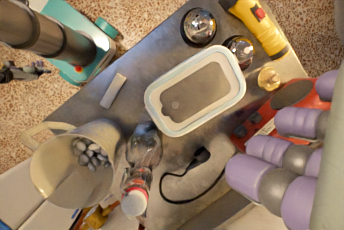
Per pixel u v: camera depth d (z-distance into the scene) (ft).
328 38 4.457
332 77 0.245
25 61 4.033
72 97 1.421
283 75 1.519
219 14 1.390
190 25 1.268
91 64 3.472
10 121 4.248
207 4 1.371
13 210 2.803
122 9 3.988
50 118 1.438
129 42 4.125
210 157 1.607
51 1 3.225
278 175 0.177
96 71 3.642
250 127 1.410
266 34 1.308
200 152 1.584
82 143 1.244
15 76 2.194
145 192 0.677
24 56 4.013
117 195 1.606
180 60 1.432
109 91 1.365
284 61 1.497
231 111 1.542
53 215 3.283
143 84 1.445
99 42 3.410
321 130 0.233
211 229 1.460
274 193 0.171
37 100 4.207
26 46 1.944
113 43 3.691
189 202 1.652
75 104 1.433
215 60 1.201
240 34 1.430
